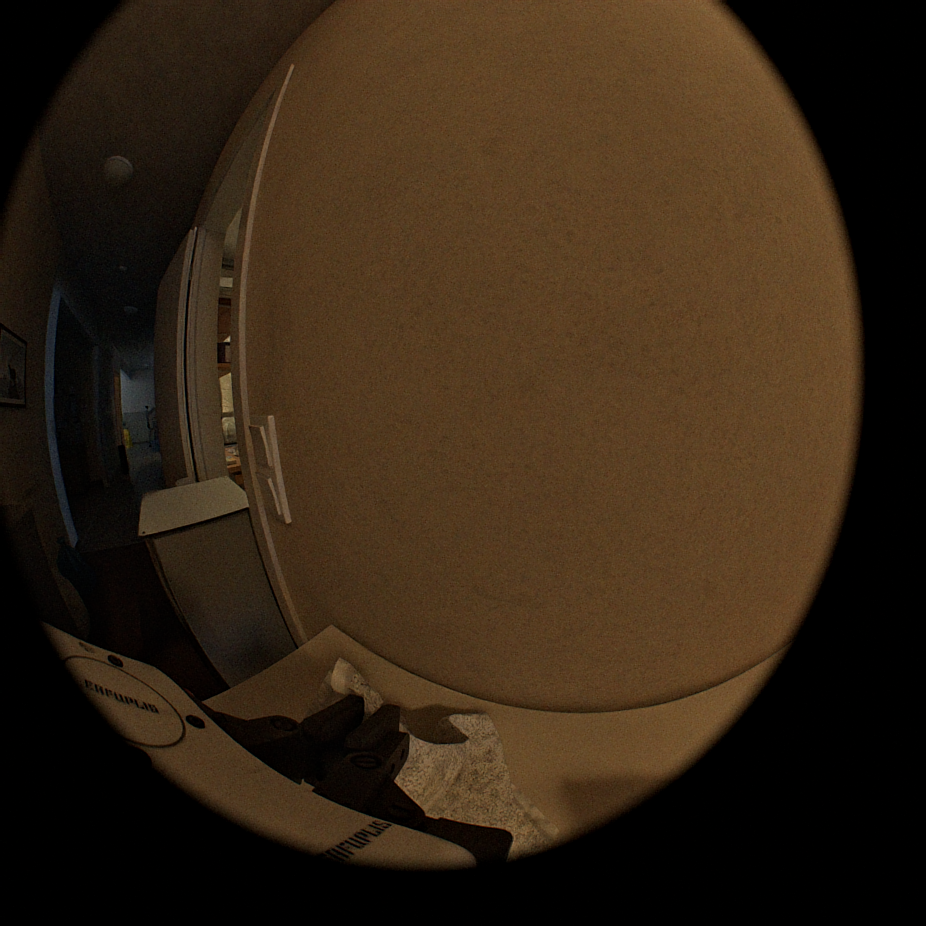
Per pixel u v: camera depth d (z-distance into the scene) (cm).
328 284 25.4
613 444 12.2
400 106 20.4
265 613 56.2
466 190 17.0
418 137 19.2
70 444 108.4
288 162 33.6
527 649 13.9
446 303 18.2
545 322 14.6
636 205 10.6
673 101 6.6
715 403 8.2
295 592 35.2
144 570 80.8
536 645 13.5
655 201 9.8
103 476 170.2
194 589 39.1
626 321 11.8
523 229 15.0
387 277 21.1
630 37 6.3
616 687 8.2
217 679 28.9
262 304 35.1
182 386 87.6
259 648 48.2
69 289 71.6
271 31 43.3
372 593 23.3
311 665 19.1
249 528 61.9
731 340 7.4
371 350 22.1
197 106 59.5
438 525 18.7
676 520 9.2
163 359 101.5
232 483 81.0
